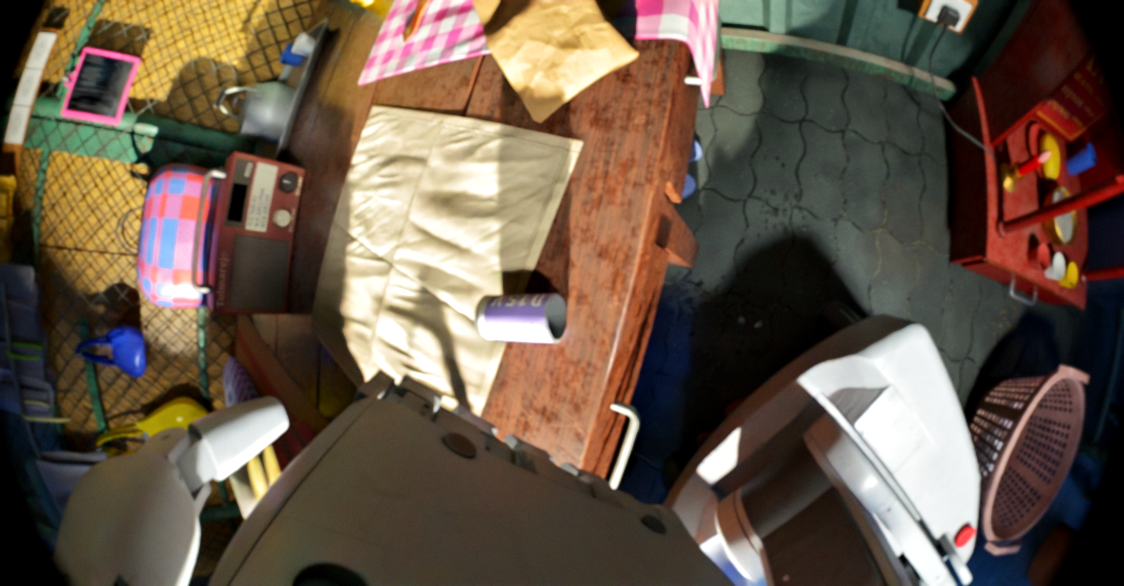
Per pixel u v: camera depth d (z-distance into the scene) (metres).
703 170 0.800
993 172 0.311
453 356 0.306
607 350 0.242
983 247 0.344
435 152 0.334
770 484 0.339
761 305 0.724
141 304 0.493
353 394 0.386
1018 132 0.248
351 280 0.393
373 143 0.394
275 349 0.532
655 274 0.412
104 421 0.323
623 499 0.066
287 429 0.400
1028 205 0.253
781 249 0.708
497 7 0.288
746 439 0.442
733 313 0.753
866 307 0.604
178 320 0.607
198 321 0.647
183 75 0.460
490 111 0.305
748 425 0.443
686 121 0.401
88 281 0.322
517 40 0.265
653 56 0.236
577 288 0.256
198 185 0.448
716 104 0.786
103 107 0.241
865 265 0.610
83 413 0.254
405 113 0.367
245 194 0.406
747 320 0.737
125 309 0.444
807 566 0.219
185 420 0.525
